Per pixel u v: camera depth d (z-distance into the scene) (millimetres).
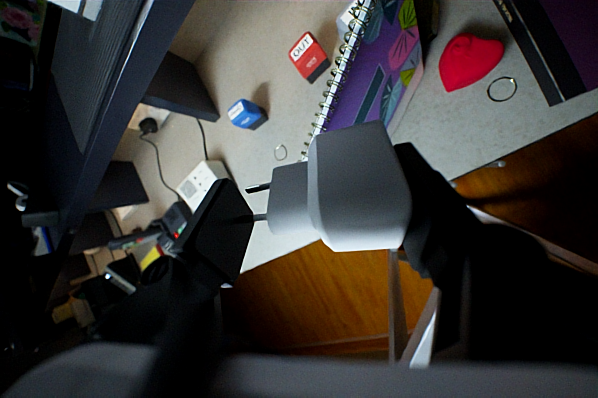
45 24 732
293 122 370
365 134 68
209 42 429
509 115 235
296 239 411
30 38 765
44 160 463
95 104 263
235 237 81
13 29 709
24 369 1560
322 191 59
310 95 346
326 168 64
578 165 736
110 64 229
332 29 311
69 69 290
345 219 56
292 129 373
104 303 780
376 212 53
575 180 747
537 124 224
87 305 1094
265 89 385
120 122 293
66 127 349
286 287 1541
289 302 1554
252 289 1722
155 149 592
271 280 1601
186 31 388
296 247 415
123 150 600
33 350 1653
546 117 219
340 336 1393
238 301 1839
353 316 1319
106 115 270
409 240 62
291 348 1602
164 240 568
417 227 53
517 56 221
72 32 267
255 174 431
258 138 412
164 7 194
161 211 634
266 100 388
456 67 224
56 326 1872
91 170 351
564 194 770
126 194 604
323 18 314
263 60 376
